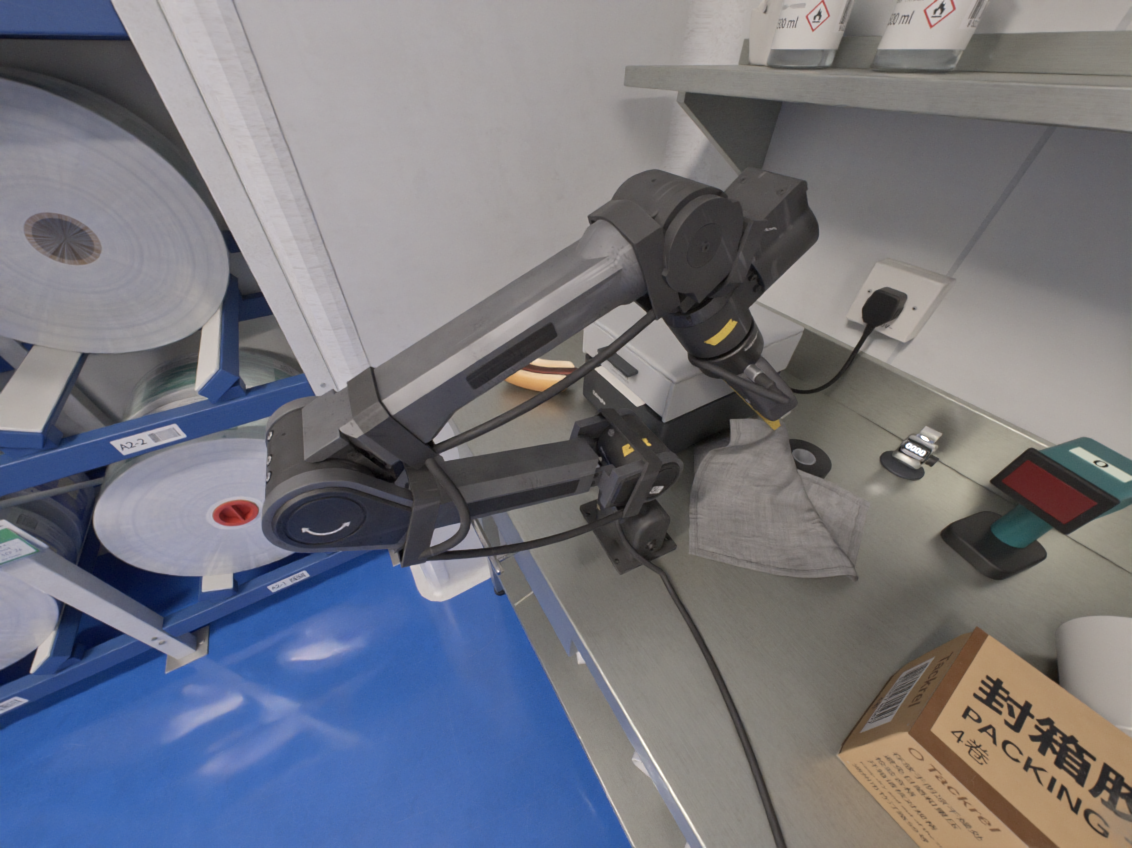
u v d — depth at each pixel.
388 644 1.173
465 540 1.185
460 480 0.309
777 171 0.652
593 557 0.465
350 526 0.240
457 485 0.304
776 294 0.725
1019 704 0.273
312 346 0.817
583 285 0.233
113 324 0.854
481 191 0.630
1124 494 0.339
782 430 0.469
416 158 0.561
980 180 0.464
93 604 0.907
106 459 0.753
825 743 0.341
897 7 0.374
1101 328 0.426
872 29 0.499
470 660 1.143
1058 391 0.468
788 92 0.395
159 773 0.961
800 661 0.387
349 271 0.602
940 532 0.492
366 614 1.235
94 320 0.835
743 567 0.457
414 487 0.259
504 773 0.965
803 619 0.416
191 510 0.948
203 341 0.879
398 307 0.672
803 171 0.619
